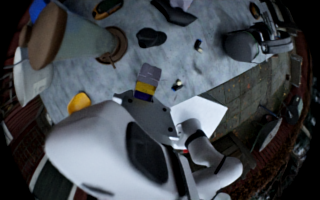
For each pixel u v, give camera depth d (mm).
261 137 1197
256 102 1376
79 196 1028
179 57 249
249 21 193
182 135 489
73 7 146
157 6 189
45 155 883
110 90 270
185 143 449
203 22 212
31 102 486
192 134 436
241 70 270
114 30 204
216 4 183
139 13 197
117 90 271
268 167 932
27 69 82
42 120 1220
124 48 226
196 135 419
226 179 199
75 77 243
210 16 203
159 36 194
